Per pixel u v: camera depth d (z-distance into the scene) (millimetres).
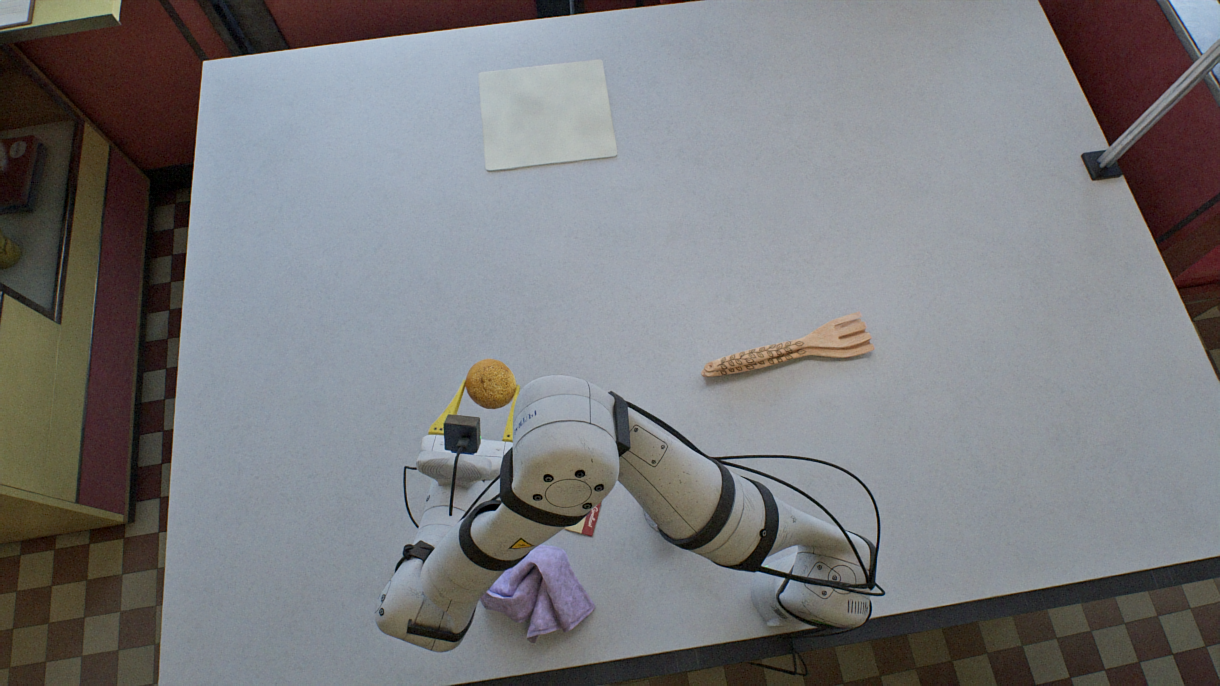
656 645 1110
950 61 1520
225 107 1486
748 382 1263
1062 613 1972
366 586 1143
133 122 2172
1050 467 1205
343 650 1109
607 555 1159
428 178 1419
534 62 1522
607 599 1135
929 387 1258
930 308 1312
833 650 1944
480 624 1122
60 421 1783
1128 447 1217
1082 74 1671
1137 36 1498
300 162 1435
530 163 1425
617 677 1096
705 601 1133
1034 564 1149
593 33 1550
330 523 1179
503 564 697
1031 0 1583
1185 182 1443
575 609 1112
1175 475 1199
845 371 1270
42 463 1697
